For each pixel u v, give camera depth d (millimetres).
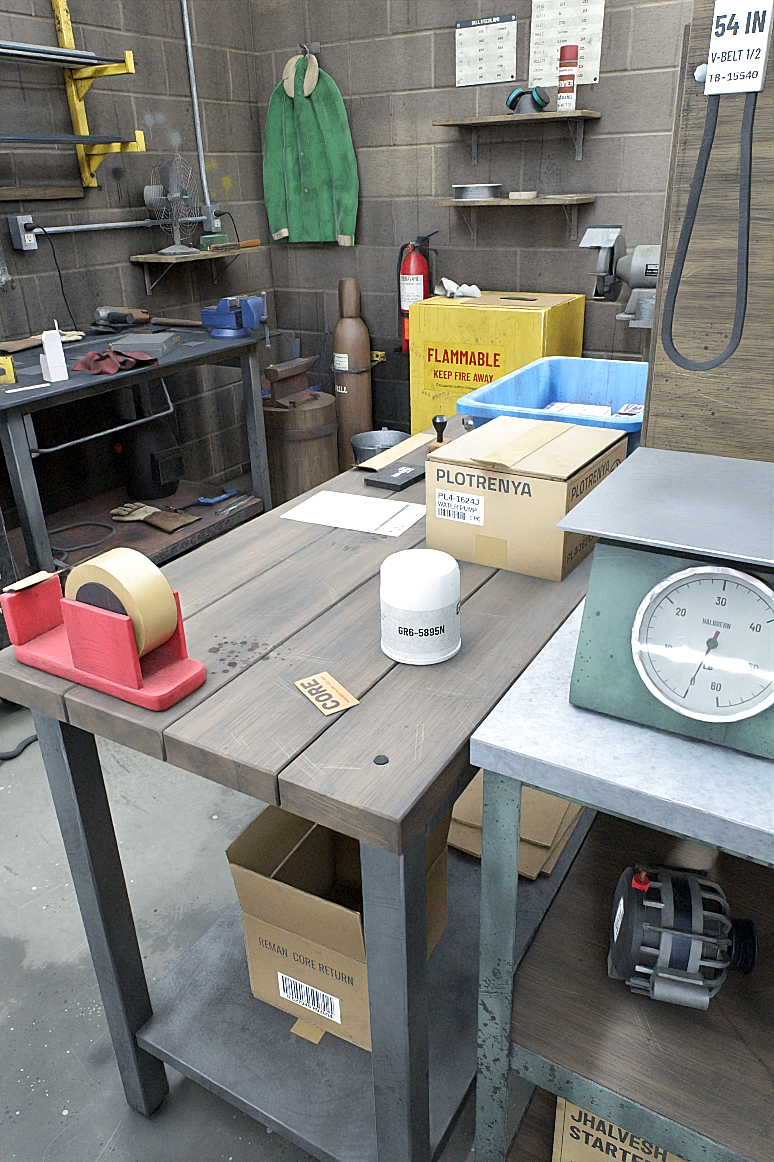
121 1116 1374
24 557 2864
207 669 964
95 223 3305
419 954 895
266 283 4241
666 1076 890
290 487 3569
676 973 903
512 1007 968
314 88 3701
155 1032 1285
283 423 3454
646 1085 882
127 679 892
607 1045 923
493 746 757
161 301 3671
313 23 3675
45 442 3303
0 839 1965
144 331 2917
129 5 3252
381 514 1391
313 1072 1220
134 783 2133
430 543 1236
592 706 785
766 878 1132
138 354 2561
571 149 3340
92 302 3363
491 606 1085
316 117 3739
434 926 1383
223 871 1852
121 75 3280
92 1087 1419
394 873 819
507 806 792
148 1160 1311
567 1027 943
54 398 2407
